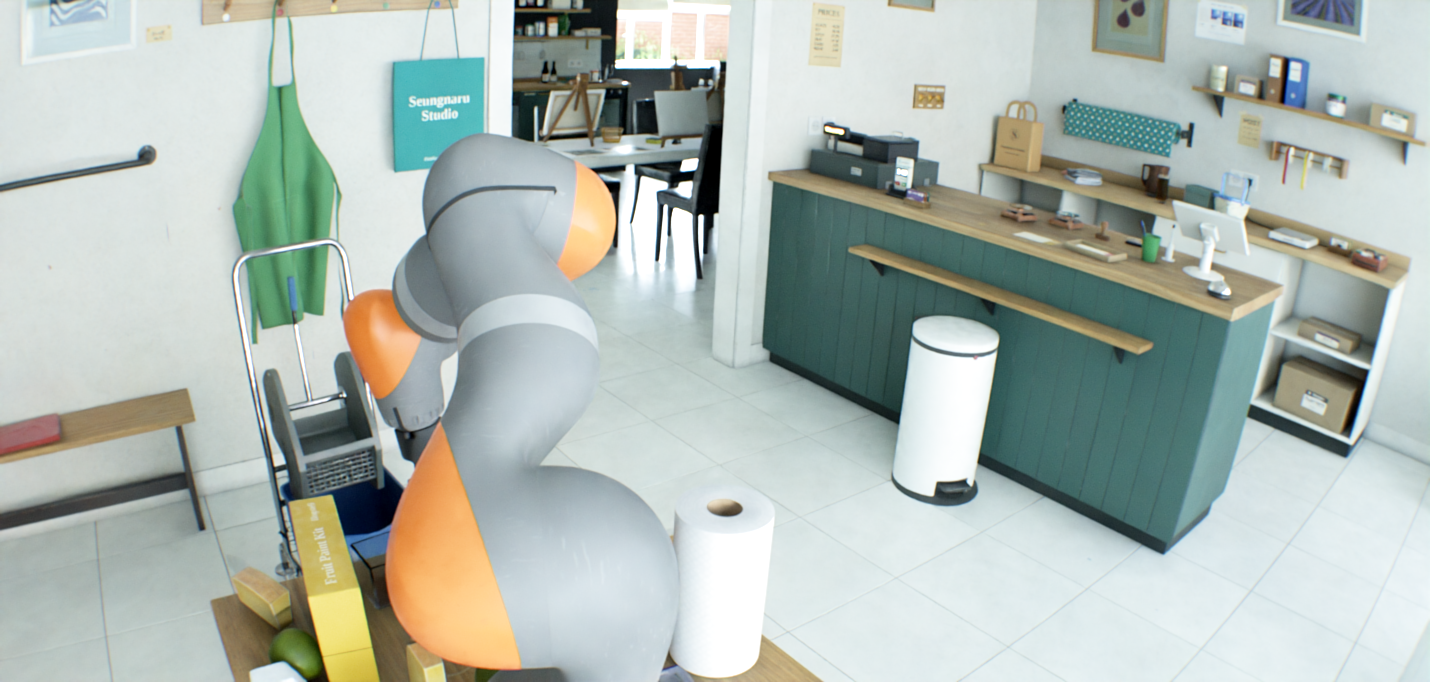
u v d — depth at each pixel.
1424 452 3.354
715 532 1.049
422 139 2.857
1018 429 3.130
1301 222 3.768
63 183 2.167
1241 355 2.581
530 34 8.223
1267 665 2.142
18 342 2.192
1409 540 2.722
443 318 1.042
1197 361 2.505
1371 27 3.222
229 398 2.745
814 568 2.675
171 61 2.282
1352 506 3.006
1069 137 4.841
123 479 2.551
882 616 2.451
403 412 1.208
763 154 3.887
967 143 4.759
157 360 2.539
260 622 1.128
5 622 1.916
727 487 1.156
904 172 3.491
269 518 2.688
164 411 2.434
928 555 2.756
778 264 4.036
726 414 3.697
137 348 2.481
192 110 2.380
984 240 3.073
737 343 4.120
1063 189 4.442
